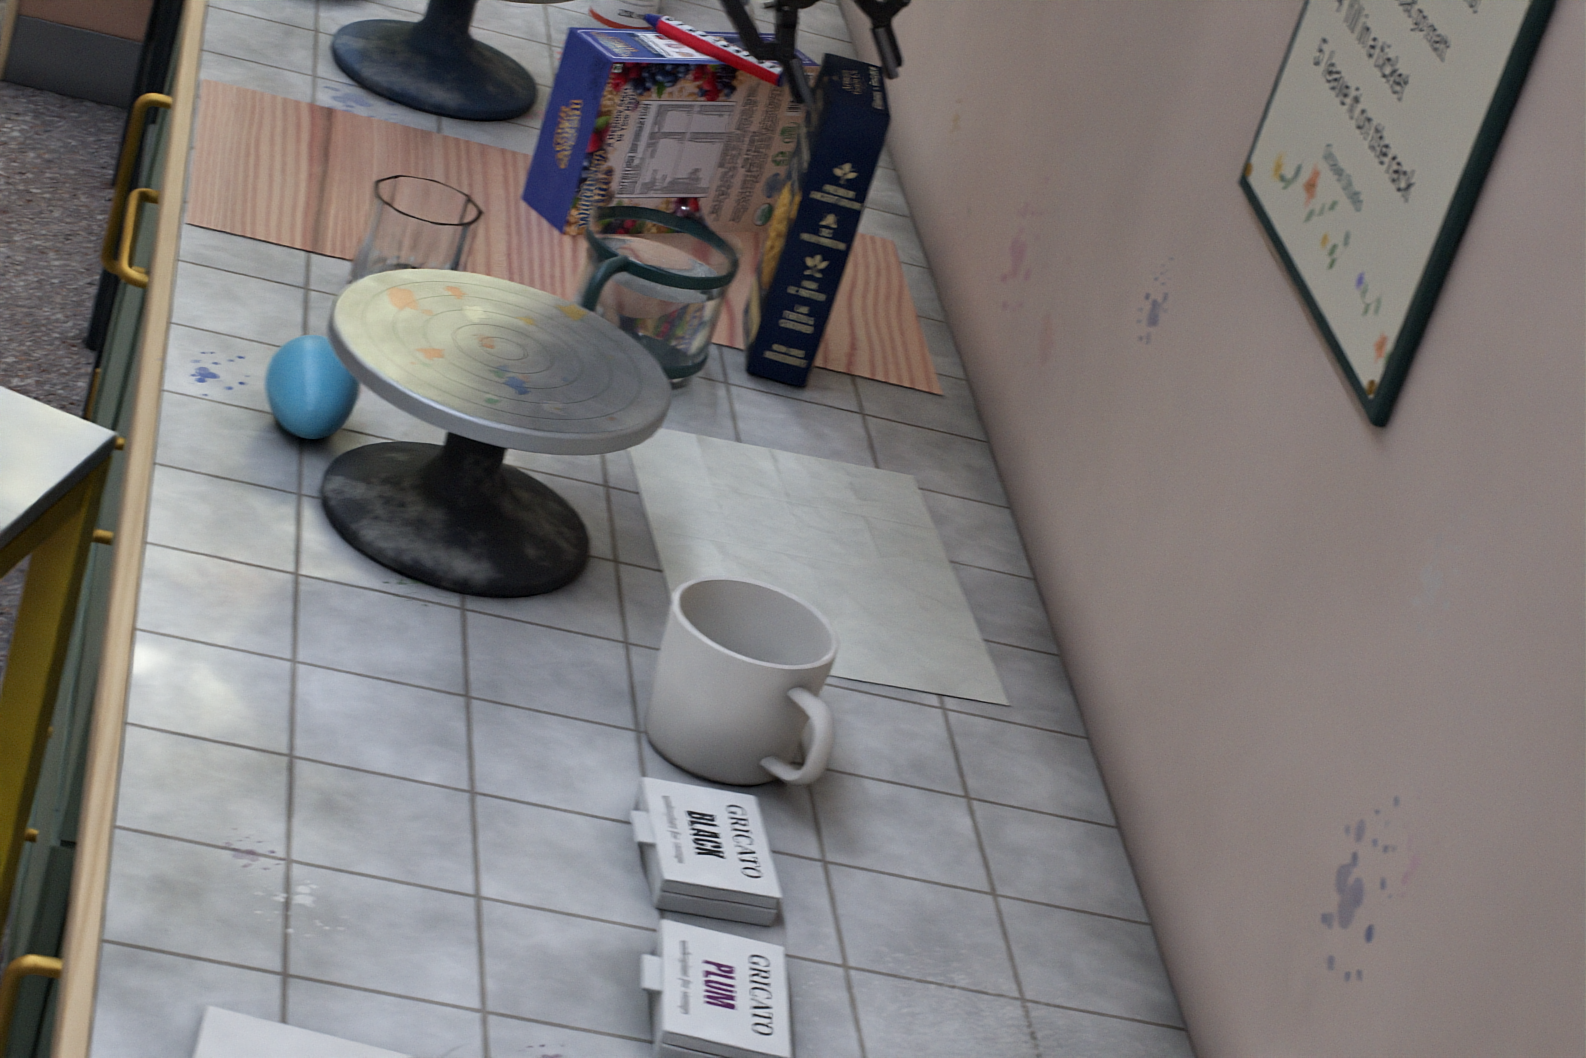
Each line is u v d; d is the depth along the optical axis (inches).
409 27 111.86
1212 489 81.24
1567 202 65.62
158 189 131.23
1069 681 88.48
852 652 86.20
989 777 82.82
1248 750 75.69
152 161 141.11
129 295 137.80
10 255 175.32
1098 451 90.03
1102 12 97.69
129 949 67.06
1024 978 75.55
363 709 77.25
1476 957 62.82
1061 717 86.51
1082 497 90.54
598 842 75.33
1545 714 62.17
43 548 96.11
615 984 70.86
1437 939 64.56
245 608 79.56
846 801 79.91
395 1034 67.21
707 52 104.12
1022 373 98.06
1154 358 87.22
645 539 88.31
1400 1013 65.44
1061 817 82.16
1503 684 64.09
